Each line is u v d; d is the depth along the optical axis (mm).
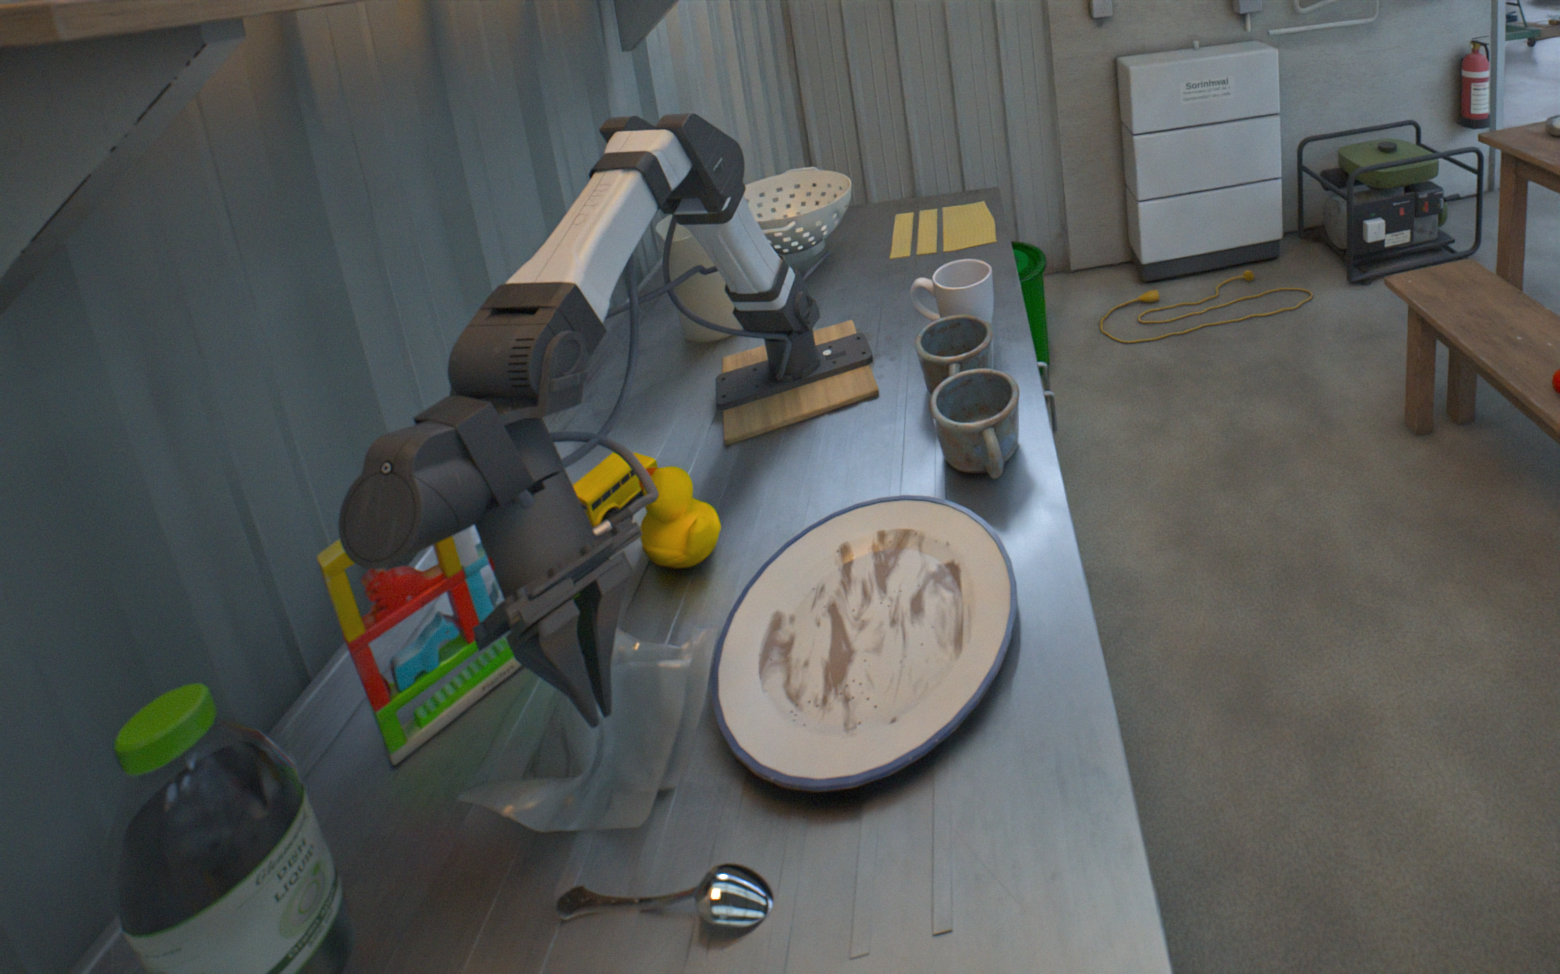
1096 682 497
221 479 495
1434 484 1625
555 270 507
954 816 418
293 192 582
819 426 802
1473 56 2971
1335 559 1457
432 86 764
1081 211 2806
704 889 372
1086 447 1868
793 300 847
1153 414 1978
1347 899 907
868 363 908
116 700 409
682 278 725
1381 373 2054
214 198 520
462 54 837
